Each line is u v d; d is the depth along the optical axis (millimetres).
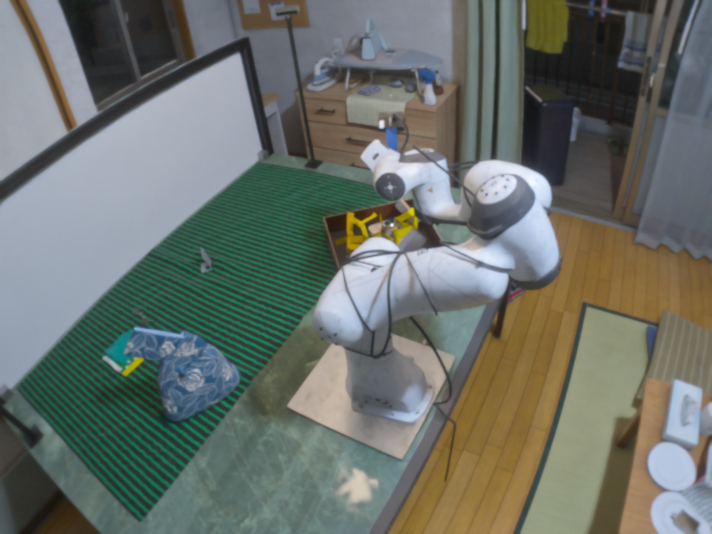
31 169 1085
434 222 1066
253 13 2820
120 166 1419
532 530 1387
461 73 2460
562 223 2660
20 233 1129
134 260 1589
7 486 1390
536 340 2045
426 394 1059
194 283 1467
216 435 1045
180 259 1566
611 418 1667
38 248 1202
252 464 981
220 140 1820
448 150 2618
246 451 1008
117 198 1446
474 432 1746
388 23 2459
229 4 2861
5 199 1055
